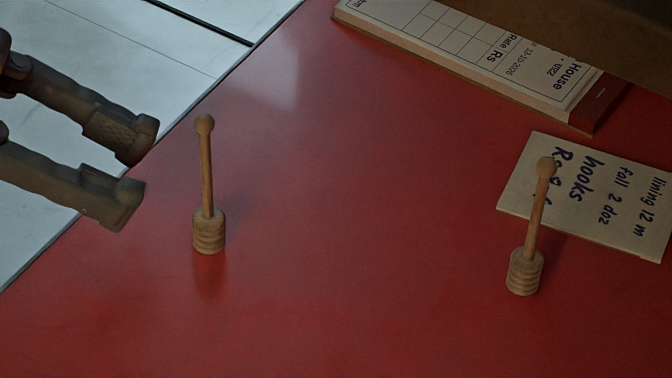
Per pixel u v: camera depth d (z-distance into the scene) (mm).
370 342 871
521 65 1034
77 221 928
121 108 899
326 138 990
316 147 984
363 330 877
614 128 1010
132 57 2246
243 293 893
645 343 879
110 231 923
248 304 887
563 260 923
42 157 831
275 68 1038
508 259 921
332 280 903
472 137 997
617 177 972
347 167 972
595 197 958
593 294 904
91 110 887
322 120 1002
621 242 931
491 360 865
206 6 2340
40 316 873
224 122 997
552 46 317
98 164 2083
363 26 1067
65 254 908
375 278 906
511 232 938
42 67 883
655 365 868
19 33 2274
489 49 1045
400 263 915
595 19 306
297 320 880
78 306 880
